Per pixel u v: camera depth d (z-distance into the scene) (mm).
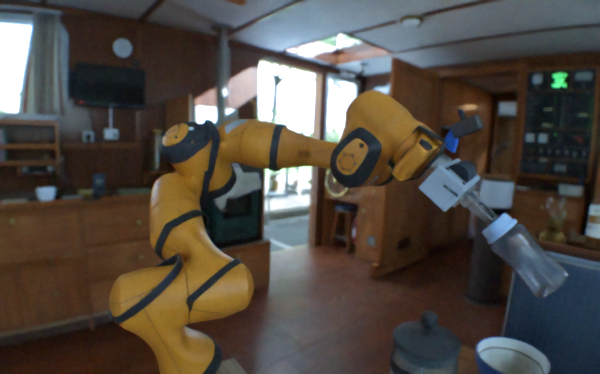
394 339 458
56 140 1859
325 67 3506
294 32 2484
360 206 3366
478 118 504
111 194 1961
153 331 528
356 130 584
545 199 2351
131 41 2221
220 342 1875
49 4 1829
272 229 4441
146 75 2328
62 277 1736
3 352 1506
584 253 905
